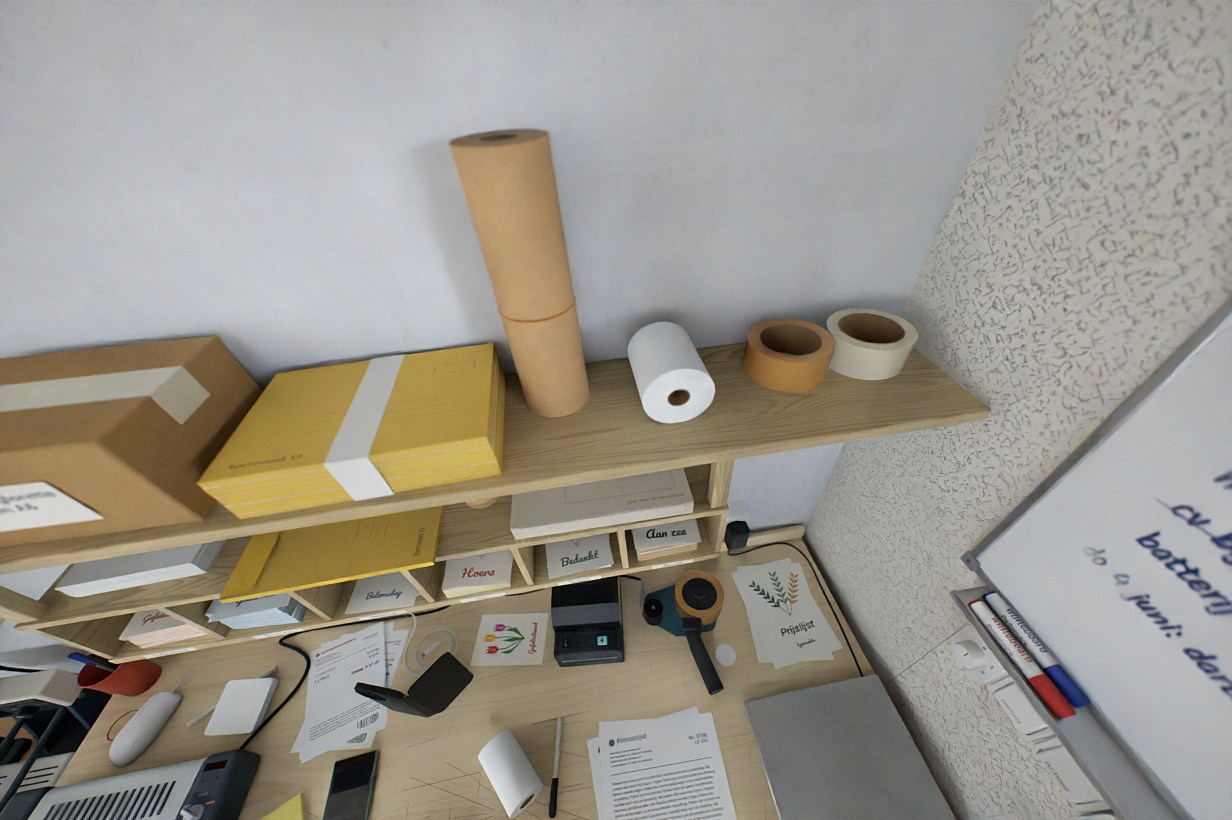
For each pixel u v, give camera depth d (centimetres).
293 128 38.6
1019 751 56.4
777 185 48.9
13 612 52.7
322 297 49.3
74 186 38.9
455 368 51.4
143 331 48.7
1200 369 33.4
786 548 103.4
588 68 39.1
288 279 47.4
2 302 44.4
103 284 44.8
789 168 47.8
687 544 69.9
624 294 55.2
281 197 42.1
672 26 38.0
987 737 61.3
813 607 92.4
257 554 59.1
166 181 39.8
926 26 40.9
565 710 80.9
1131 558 39.8
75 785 71.0
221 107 36.9
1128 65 35.6
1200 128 32.2
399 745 78.2
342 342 53.5
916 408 50.7
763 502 95.8
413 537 60.1
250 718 80.9
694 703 80.6
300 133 38.9
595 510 59.4
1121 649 41.8
